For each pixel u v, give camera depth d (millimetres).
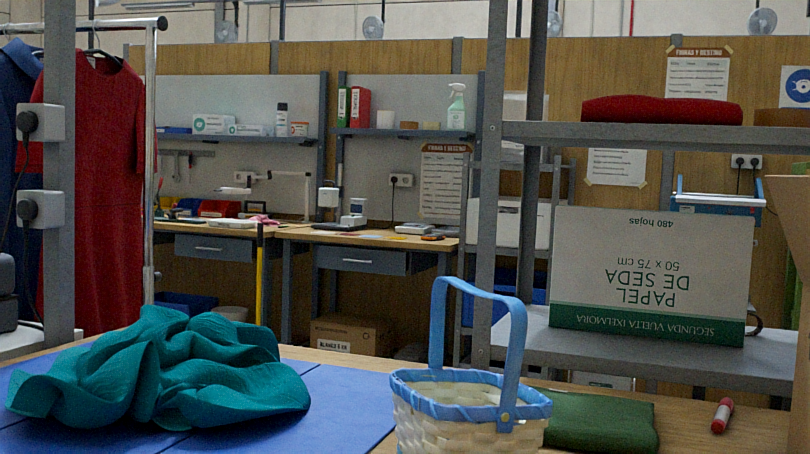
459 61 4065
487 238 1331
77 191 1753
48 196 1317
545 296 3365
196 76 4587
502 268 4028
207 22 15569
